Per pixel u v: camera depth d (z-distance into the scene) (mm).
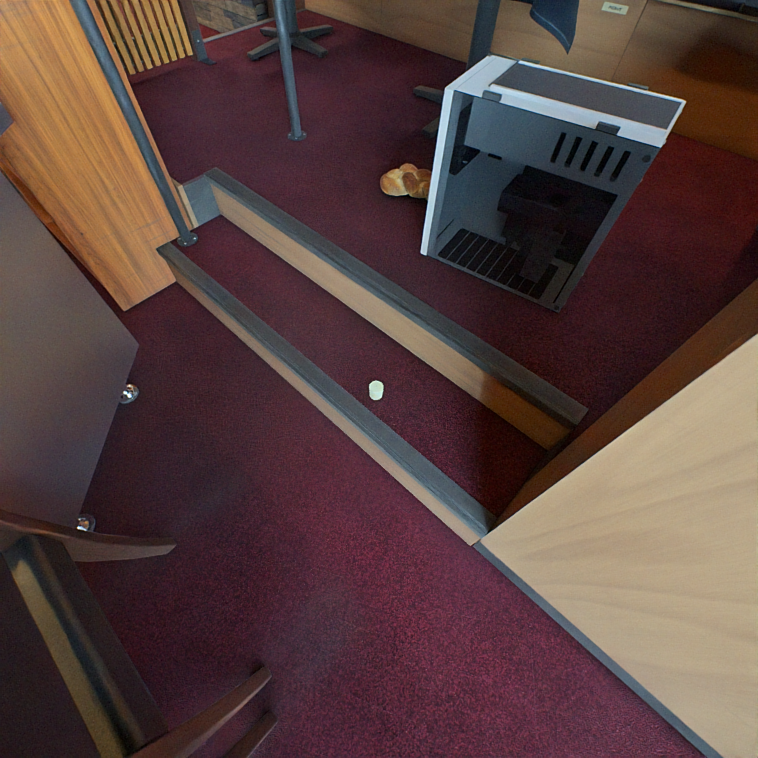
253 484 1159
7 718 343
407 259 1183
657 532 499
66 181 1155
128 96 1095
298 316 1289
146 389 1340
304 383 1222
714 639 553
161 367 1390
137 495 1143
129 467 1189
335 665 923
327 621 971
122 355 1207
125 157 1229
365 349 1214
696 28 1383
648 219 1285
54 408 932
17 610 476
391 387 1139
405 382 1148
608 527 566
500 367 963
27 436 854
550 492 617
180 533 1085
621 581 632
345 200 1349
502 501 959
